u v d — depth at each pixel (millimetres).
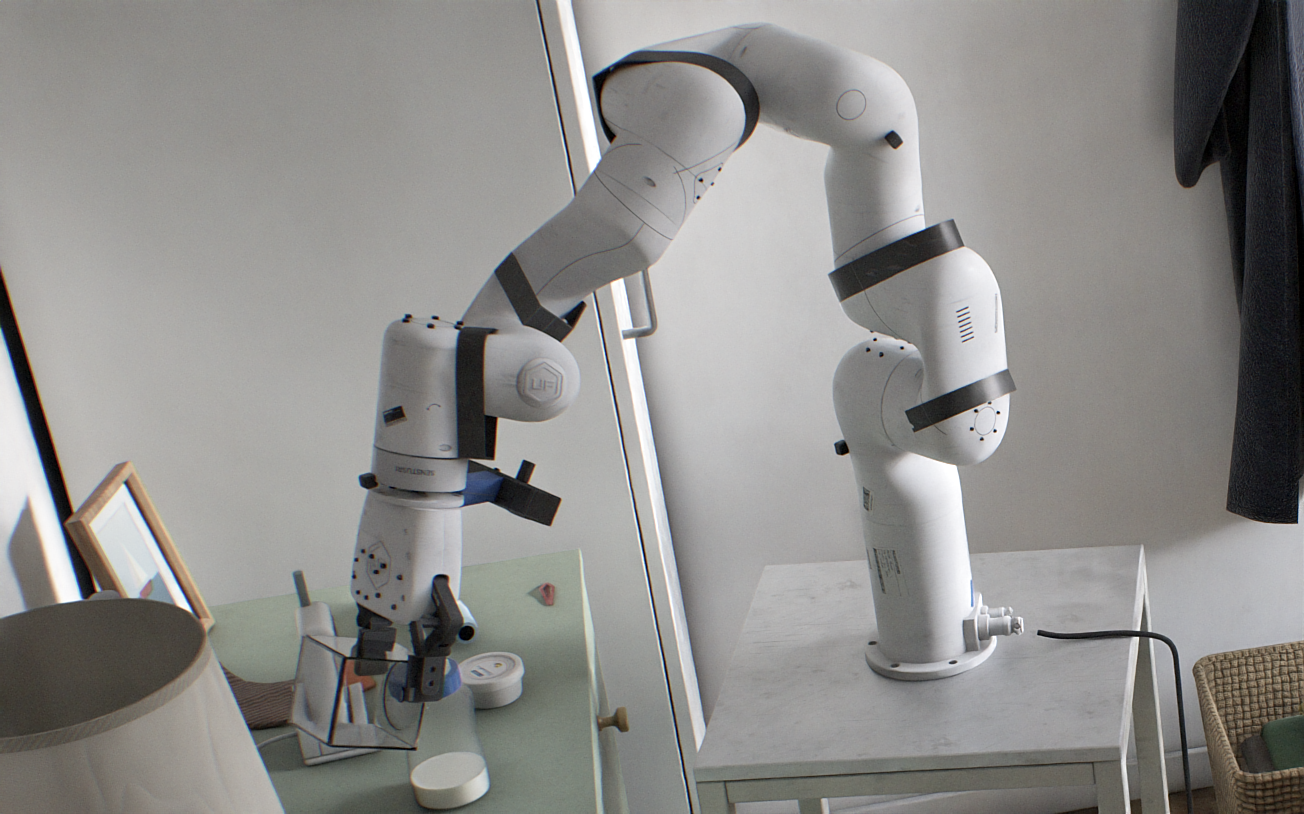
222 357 3002
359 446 3066
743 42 2639
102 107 2877
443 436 2480
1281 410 3723
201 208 2934
